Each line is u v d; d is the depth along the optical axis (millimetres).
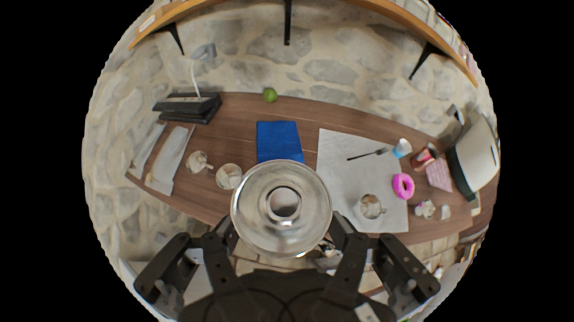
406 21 142
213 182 394
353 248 62
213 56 441
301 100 615
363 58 398
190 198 359
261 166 102
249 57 474
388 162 466
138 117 416
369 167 450
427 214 321
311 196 141
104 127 203
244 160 440
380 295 223
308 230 117
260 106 579
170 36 326
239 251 962
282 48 430
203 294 383
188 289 361
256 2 267
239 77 567
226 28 354
